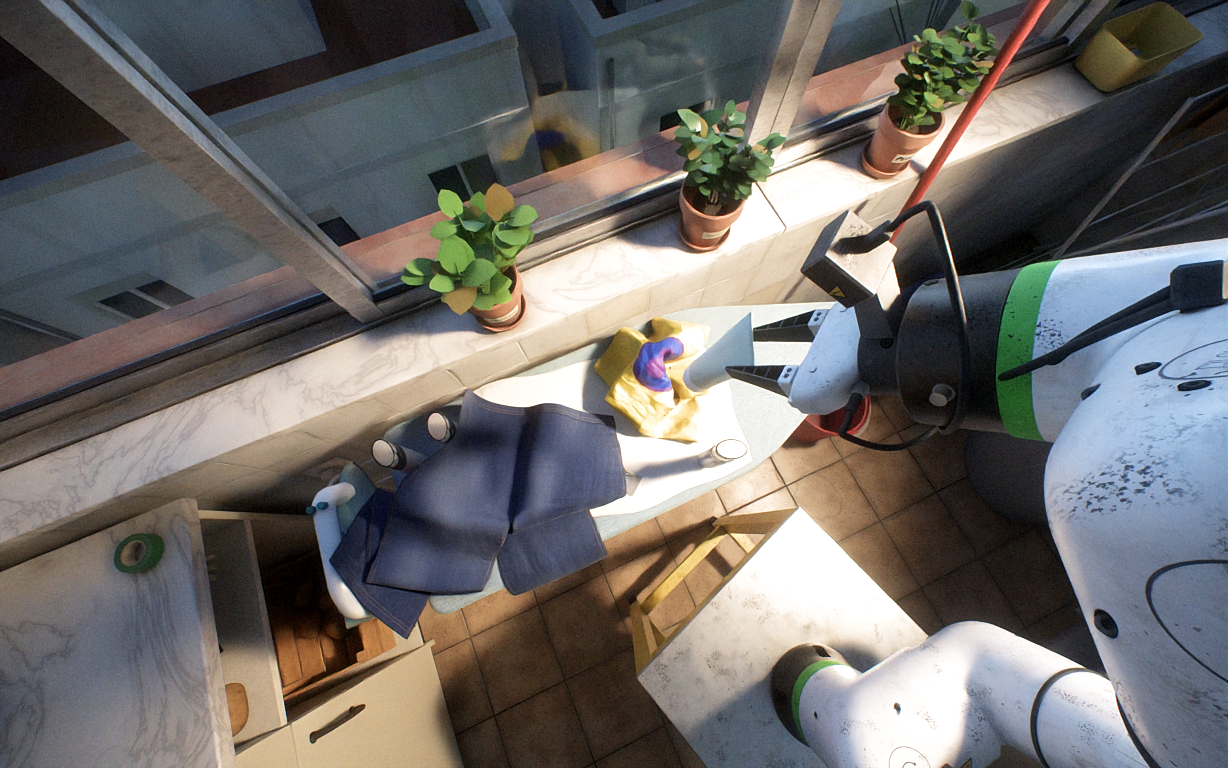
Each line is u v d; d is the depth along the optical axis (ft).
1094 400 0.488
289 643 4.453
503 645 4.849
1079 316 0.682
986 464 5.069
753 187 2.782
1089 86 3.018
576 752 4.547
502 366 3.129
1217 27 3.181
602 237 2.656
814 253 0.893
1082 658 4.654
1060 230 6.059
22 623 2.331
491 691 4.717
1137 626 0.419
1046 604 4.933
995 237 5.887
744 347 1.406
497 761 4.529
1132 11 3.142
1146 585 0.391
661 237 2.674
